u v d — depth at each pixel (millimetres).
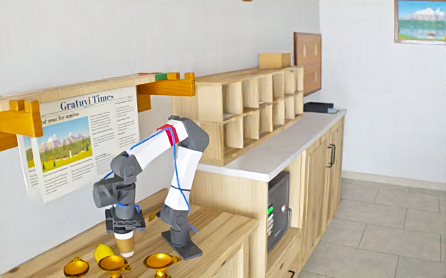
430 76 2995
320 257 2304
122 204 1017
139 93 1349
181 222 1137
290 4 2694
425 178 3224
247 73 1789
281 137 1897
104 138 1065
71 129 956
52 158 910
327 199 2397
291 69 2071
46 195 901
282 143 1785
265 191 1409
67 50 1080
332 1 3314
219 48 1861
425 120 3112
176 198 1127
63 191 950
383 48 3172
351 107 3477
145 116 1433
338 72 3463
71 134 958
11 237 960
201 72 1741
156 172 1526
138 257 1128
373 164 3486
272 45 2453
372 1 3112
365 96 3376
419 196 3070
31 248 1022
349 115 3507
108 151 1084
